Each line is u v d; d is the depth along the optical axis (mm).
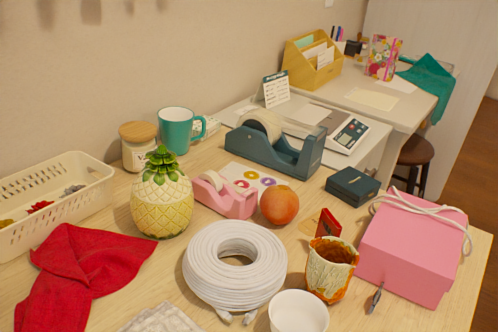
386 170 1410
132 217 801
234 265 722
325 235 731
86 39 798
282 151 1046
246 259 737
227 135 1024
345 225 847
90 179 854
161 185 702
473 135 3093
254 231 719
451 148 2057
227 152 1047
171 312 615
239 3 1160
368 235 703
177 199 713
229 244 711
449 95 1618
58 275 648
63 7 735
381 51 1571
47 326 580
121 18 847
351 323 643
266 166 1007
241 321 626
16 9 670
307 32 1528
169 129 954
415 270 660
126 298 640
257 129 992
